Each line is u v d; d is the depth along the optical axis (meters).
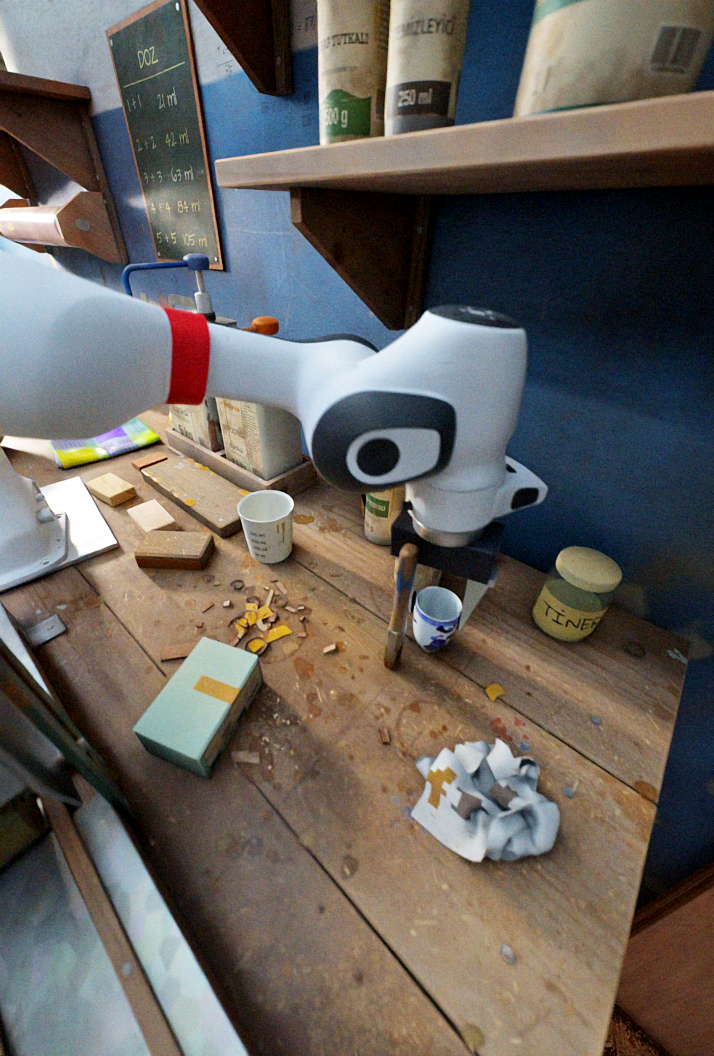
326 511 0.786
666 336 0.453
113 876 0.291
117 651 0.529
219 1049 0.230
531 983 0.299
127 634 0.551
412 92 0.315
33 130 0.934
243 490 0.788
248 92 0.666
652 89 0.238
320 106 0.404
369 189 0.446
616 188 0.421
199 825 0.377
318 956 0.310
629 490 0.549
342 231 0.479
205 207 0.843
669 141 0.206
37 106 0.923
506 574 0.647
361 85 0.377
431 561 0.419
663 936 0.701
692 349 0.444
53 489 0.826
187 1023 0.237
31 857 0.299
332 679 0.497
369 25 0.356
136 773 0.412
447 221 0.551
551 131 0.234
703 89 0.362
